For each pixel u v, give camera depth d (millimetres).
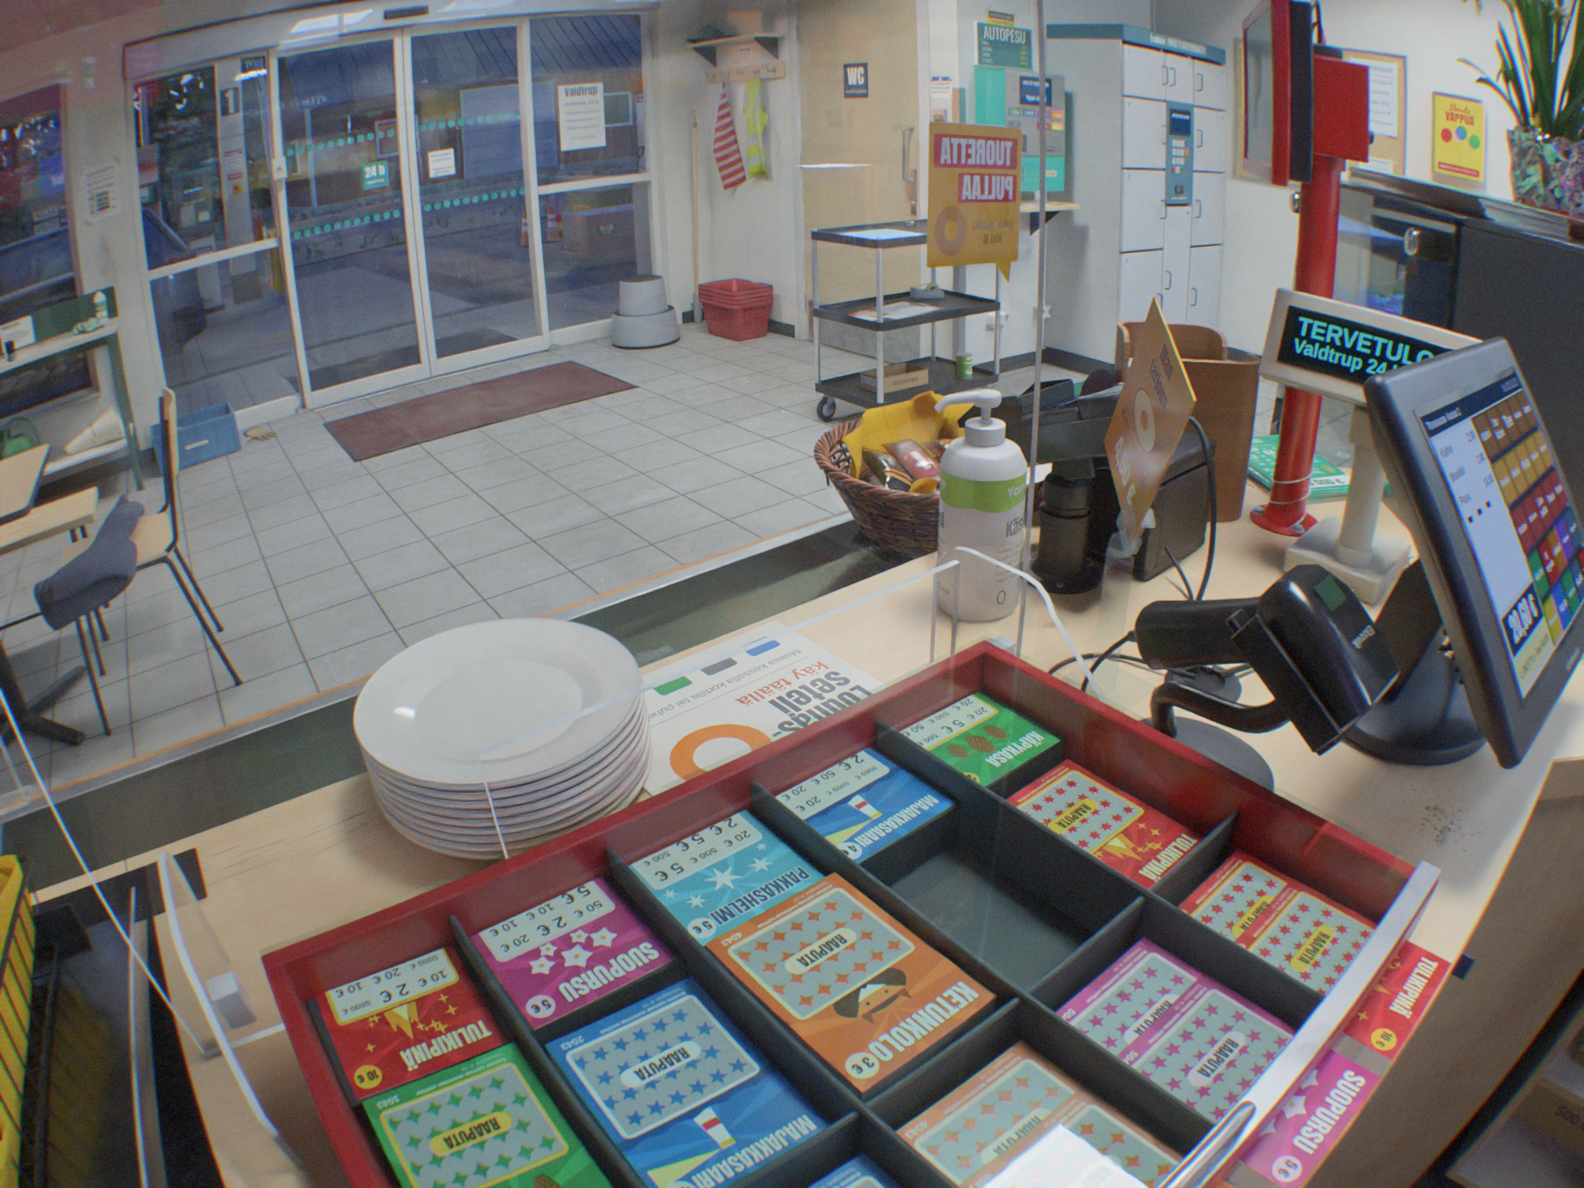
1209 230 4985
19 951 351
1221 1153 301
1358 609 501
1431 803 583
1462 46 3431
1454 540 488
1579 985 832
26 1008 341
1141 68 4186
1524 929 713
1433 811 575
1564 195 911
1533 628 515
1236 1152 307
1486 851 527
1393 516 1043
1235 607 548
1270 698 724
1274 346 864
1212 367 959
